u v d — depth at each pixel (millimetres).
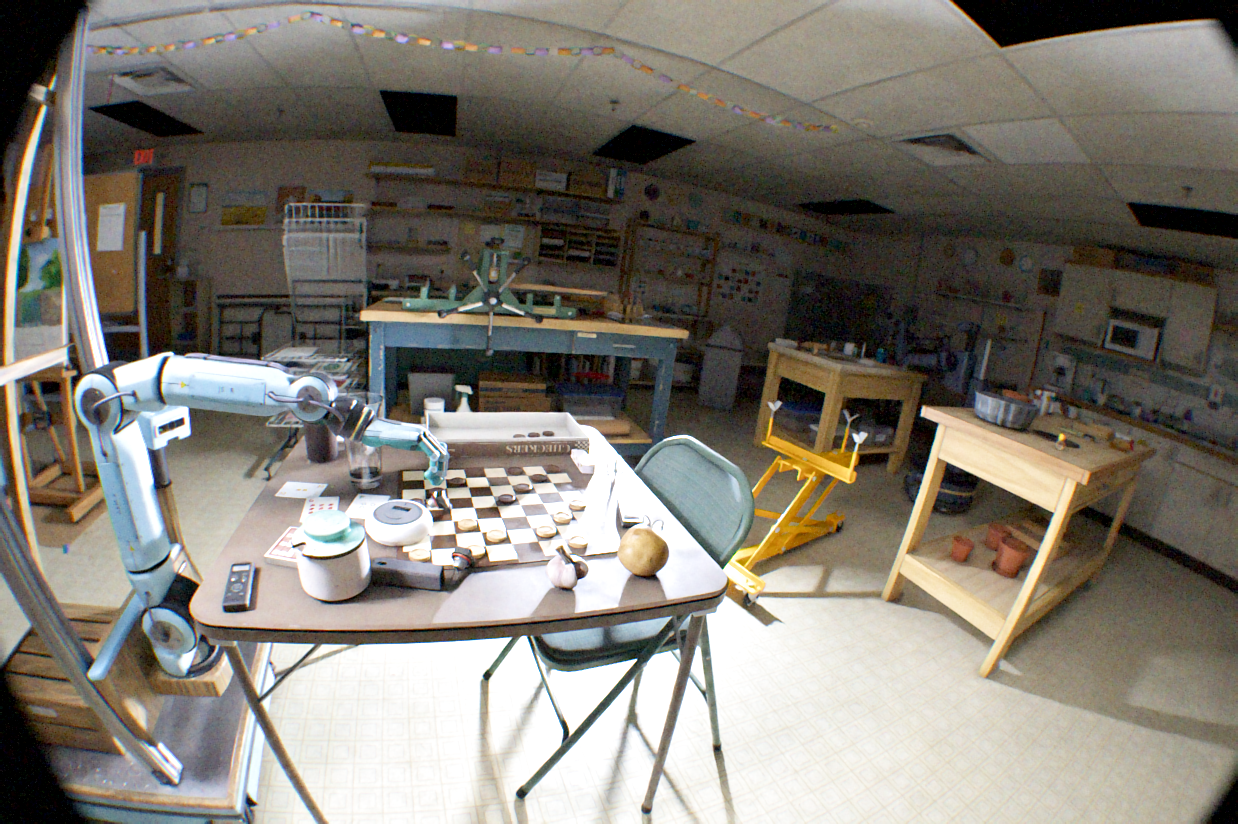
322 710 957
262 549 553
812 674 1399
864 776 988
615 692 874
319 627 456
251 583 474
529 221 4436
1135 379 2819
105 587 984
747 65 1951
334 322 3952
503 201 4145
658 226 4786
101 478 446
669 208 5002
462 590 587
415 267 4216
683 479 1115
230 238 3361
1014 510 2950
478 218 4306
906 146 2514
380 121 3104
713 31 1666
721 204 5210
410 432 692
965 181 2776
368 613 500
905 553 1758
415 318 2076
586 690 1260
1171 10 540
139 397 464
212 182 3107
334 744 872
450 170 4051
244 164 3201
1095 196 2070
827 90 2038
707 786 972
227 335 3539
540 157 4336
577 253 4505
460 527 728
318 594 487
